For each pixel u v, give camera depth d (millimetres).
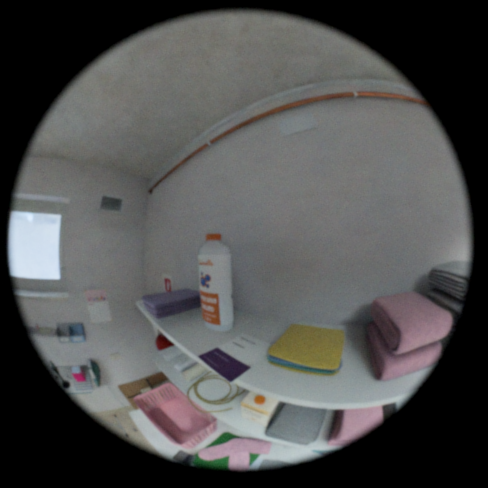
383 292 237
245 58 239
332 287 332
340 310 308
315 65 211
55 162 310
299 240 400
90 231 725
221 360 222
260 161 486
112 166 820
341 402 67
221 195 590
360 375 102
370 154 257
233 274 532
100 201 782
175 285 781
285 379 158
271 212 456
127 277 987
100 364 477
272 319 420
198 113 567
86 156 540
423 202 155
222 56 223
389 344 92
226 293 366
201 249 392
